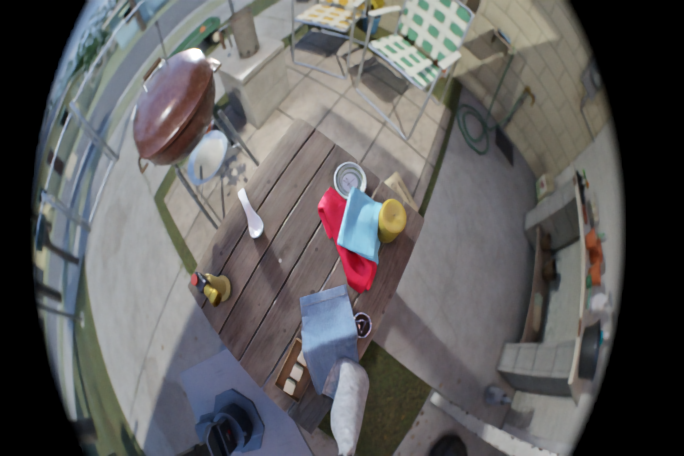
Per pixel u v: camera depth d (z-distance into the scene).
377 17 1.627
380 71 1.575
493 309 1.030
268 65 1.101
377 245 0.507
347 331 0.430
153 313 1.009
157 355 0.927
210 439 0.324
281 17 1.924
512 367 0.748
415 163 1.311
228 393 0.506
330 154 0.593
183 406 0.850
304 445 0.476
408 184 1.266
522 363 0.666
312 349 0.412
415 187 1.263
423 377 0.952
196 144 0.680
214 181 1.276
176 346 0.966
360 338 0.463
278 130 1.374
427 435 0.838
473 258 1.132
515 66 0.924
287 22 1.867
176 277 1.091
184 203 1.235
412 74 1.019
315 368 0.414
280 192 0.562
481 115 1.516
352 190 0.519
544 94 0.758
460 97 1.557
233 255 0.515
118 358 0.839
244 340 0.457
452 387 0.916
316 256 0.516
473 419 0.507
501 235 1.174
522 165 1.389
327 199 0.545
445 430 0.832
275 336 0.463
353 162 0.586
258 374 0.435
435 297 1.076
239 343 0.454
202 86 0.552
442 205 1.230
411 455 0.803
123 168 1.383
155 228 1.182
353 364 0.418
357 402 0.325
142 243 1.147
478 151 1.358
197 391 0.502
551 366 0.387
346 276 0.492
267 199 0.557
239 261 0.511
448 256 1.139
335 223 0.519
